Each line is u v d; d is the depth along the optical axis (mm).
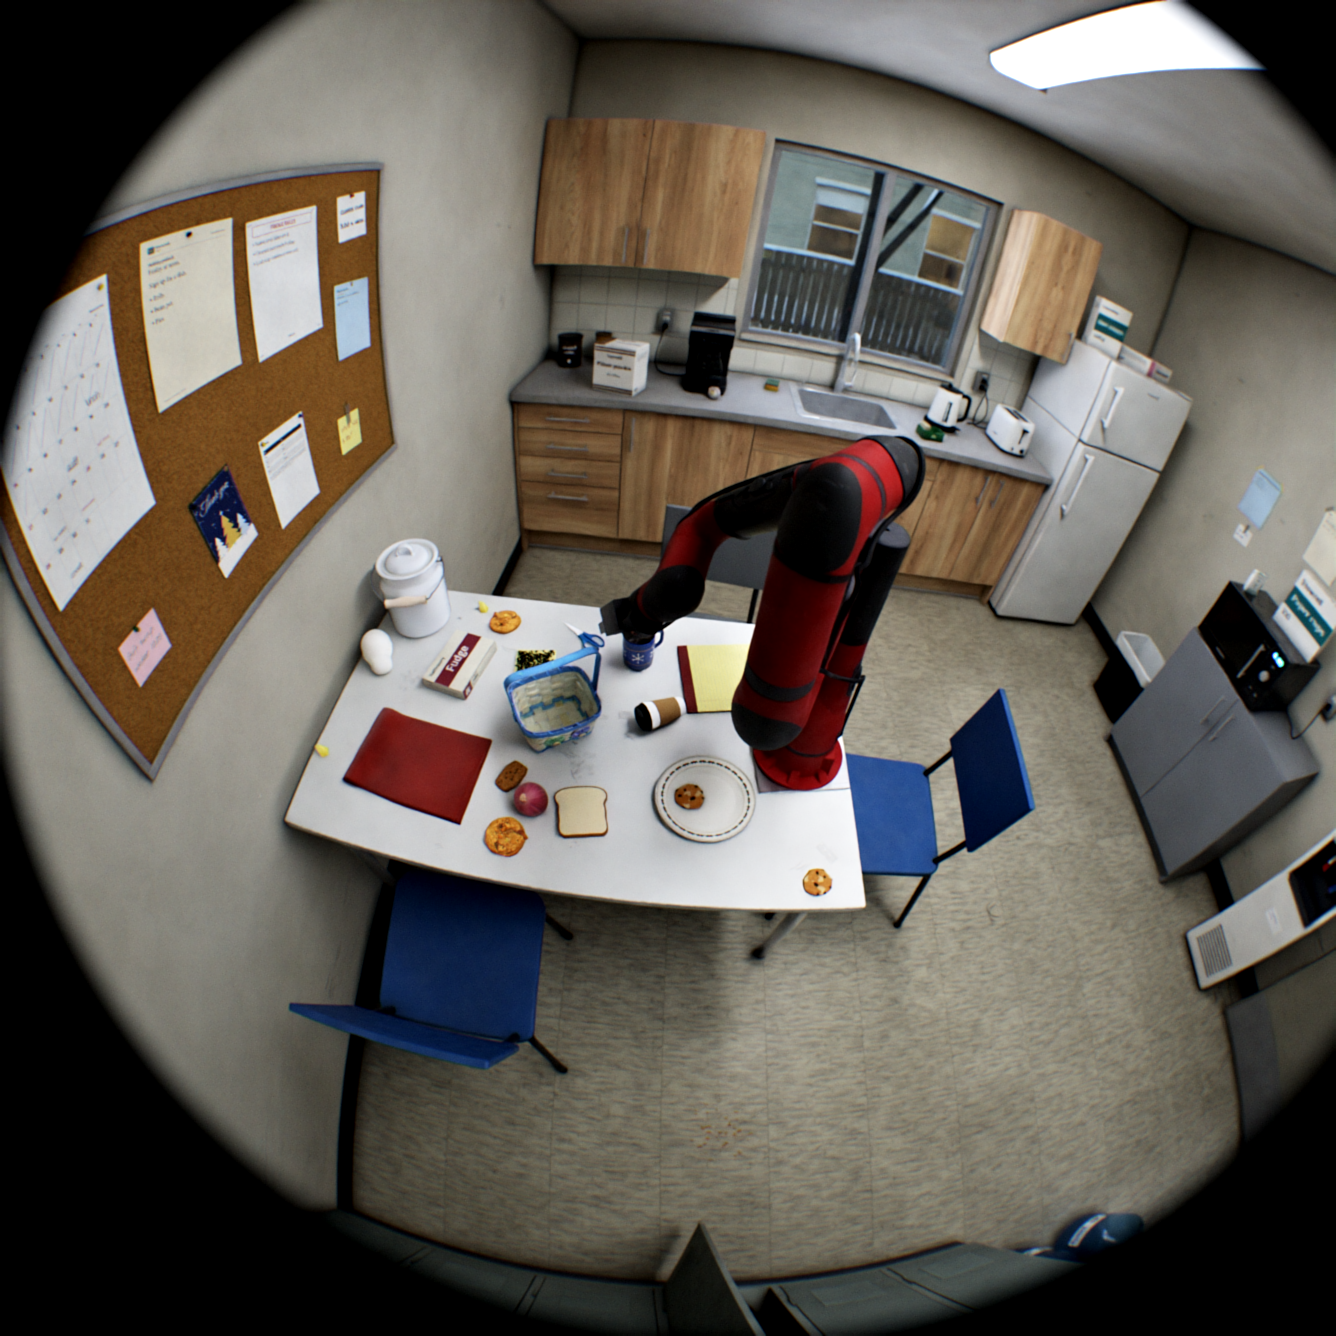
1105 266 2161
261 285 583
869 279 2437
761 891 969
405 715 1109
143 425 412
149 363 387
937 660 2644
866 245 5791
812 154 1993
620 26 1317
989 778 1257
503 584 2516
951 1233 693
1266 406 1634
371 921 1199
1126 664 2387
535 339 2351
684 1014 1304
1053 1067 1154
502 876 896
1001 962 1495
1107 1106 982
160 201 257
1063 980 1422
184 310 421
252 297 572
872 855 1344
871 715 2317
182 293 401
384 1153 695
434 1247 444
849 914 1625
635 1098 1069
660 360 2683
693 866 990
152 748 478
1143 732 2067
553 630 1402
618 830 1022
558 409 2269
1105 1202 634
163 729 510
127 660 432
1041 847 1876
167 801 503
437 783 1004
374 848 860
